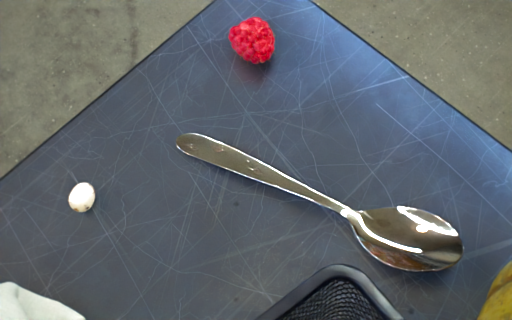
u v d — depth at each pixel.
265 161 0.413
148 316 0.379
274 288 0.383
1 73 1.633
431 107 0.424
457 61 1.615
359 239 0.389
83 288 0.386
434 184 0.404
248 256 0.390
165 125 0.423
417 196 0.402
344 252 0.390
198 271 0.388
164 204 0.404
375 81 0.432
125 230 0.398
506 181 0.404
